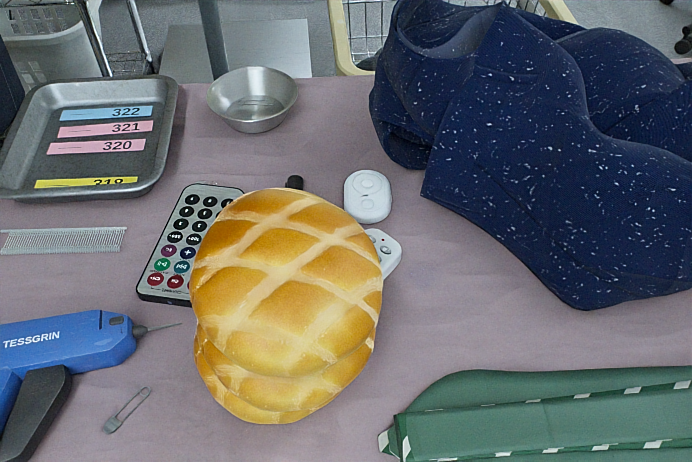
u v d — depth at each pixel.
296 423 0.383
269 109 0.597
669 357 0.413
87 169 0.540
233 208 0.346
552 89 0.421
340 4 0.998
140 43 1.801
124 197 0.514
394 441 0.370
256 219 0.337
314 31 2.158
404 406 0.390
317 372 0.339
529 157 0.422
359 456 0.369
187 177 0.536
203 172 0.540
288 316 0.306
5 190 0.491
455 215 0.503
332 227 0.340
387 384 0.401
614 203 0.381
